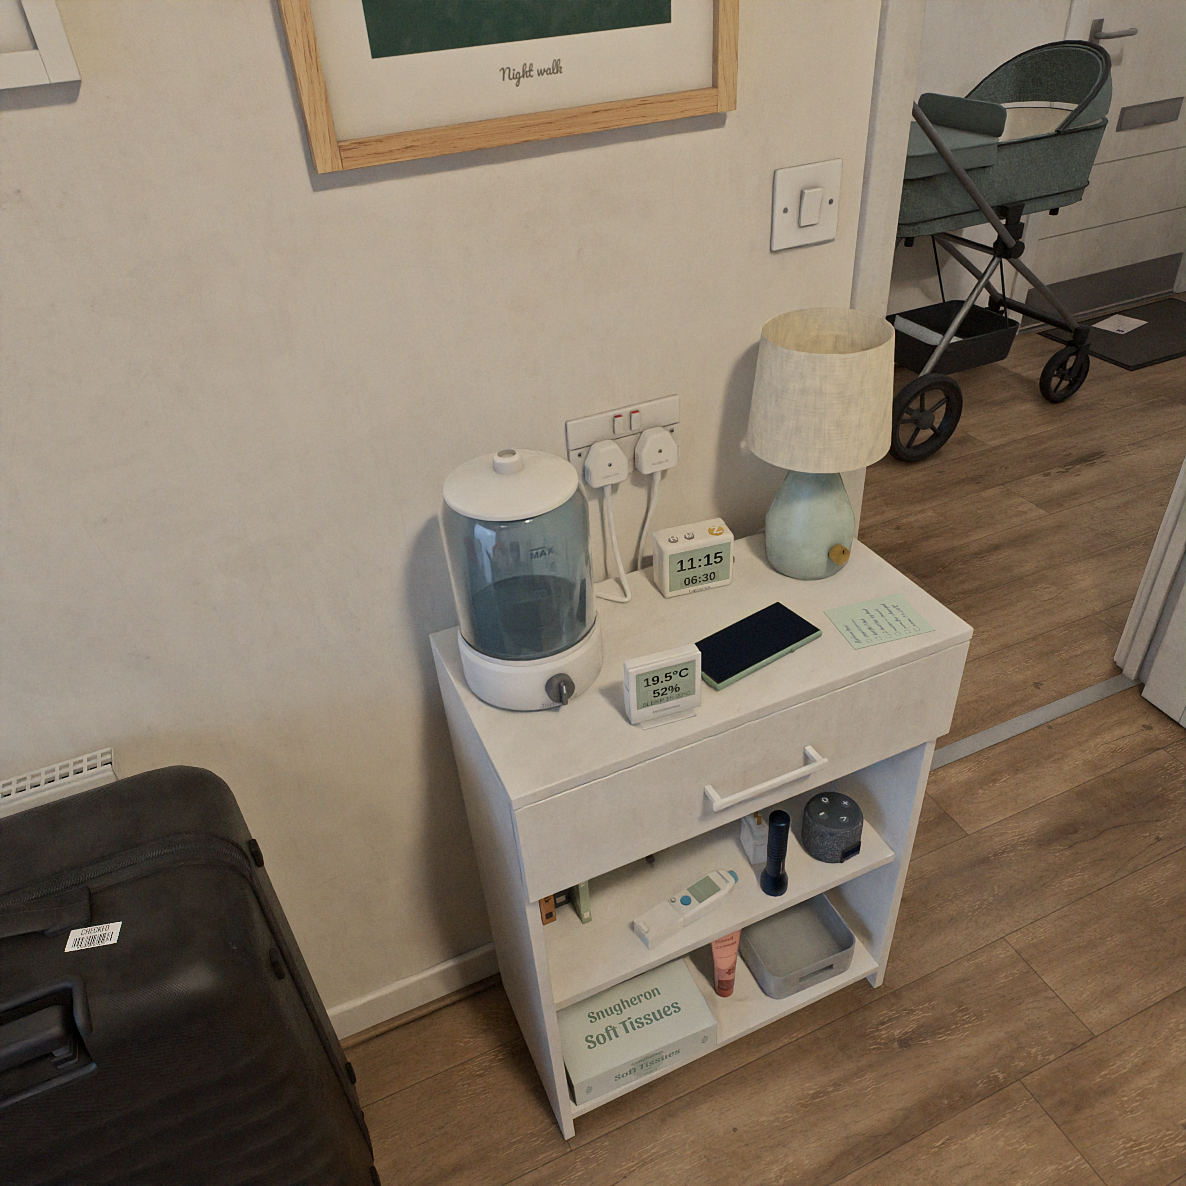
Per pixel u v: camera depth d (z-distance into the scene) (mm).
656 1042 1327
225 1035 788
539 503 860
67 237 780
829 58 965
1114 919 1578
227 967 780
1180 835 1706
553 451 1082
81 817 896
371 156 818
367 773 1228
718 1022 1409
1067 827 1737
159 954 769
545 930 1256
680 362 1087
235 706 1090
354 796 1240
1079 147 2633
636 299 1022
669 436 1098
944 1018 1459
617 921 1260
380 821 1284
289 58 772
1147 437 2911
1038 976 1505
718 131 959
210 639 1031
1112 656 2108
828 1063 1415
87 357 833
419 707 1204
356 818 1263
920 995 1492
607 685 1015
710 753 978
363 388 951
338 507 1009
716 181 987
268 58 770
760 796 1057
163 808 899
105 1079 757
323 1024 1151
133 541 938
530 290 967
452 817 1337
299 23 746
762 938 1515
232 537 978
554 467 906
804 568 1128
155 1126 814
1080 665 2091
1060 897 1619
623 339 1041
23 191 751
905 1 951
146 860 847
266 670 1081
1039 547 2470
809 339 1084
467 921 1477
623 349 1048
